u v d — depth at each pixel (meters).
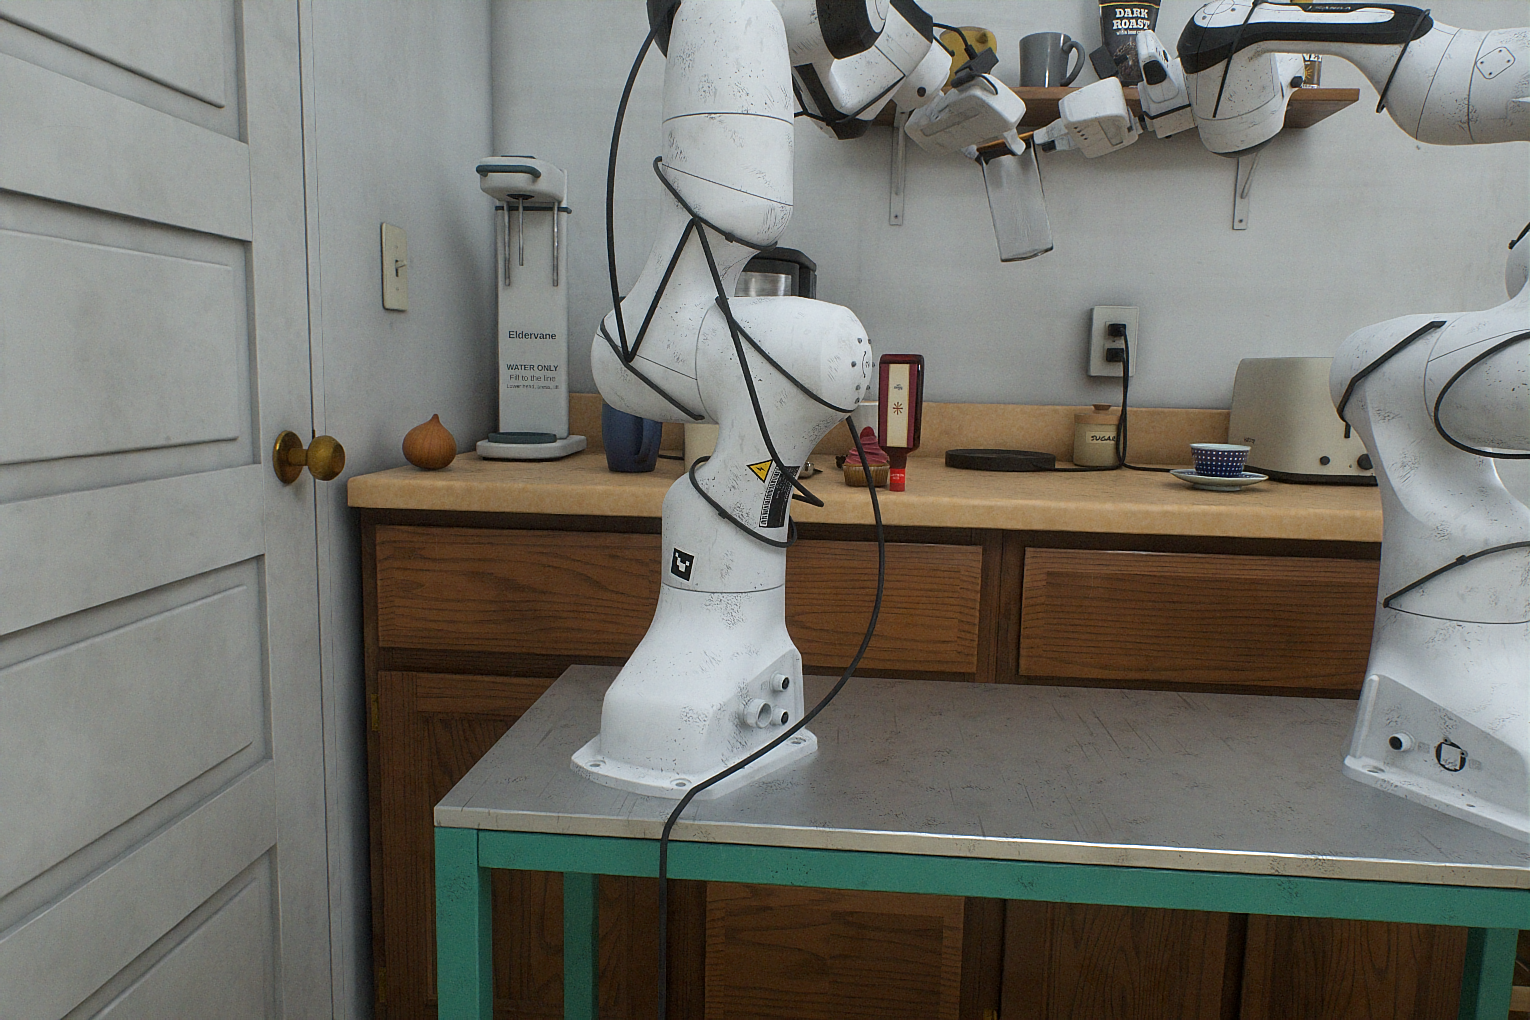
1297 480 1.576
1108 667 1.335
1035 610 1.332
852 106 1.264
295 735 1.296
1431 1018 1.359
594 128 1.904
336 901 1.415
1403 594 0.868
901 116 1.752
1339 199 1.822
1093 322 1.849
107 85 0.951
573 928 1.160
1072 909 1.384
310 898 1.346
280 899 1.274
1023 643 1.342
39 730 0.888
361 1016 1.501
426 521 1.399
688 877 0.770
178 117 1.052
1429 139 1.110
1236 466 1.456
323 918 1.382
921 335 1.907
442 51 1.676
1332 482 1.570
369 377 1.460
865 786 0.834
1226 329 1.865
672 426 1.942
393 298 1.513
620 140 1.903
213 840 1.133
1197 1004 1.381
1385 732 0.873
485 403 1.926
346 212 1.379
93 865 0.967
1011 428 1.895
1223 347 1.869
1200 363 1.876
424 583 1.388
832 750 0.911
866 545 1.341
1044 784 0.846
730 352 0.844
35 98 0.855
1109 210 1.854
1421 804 0.824
